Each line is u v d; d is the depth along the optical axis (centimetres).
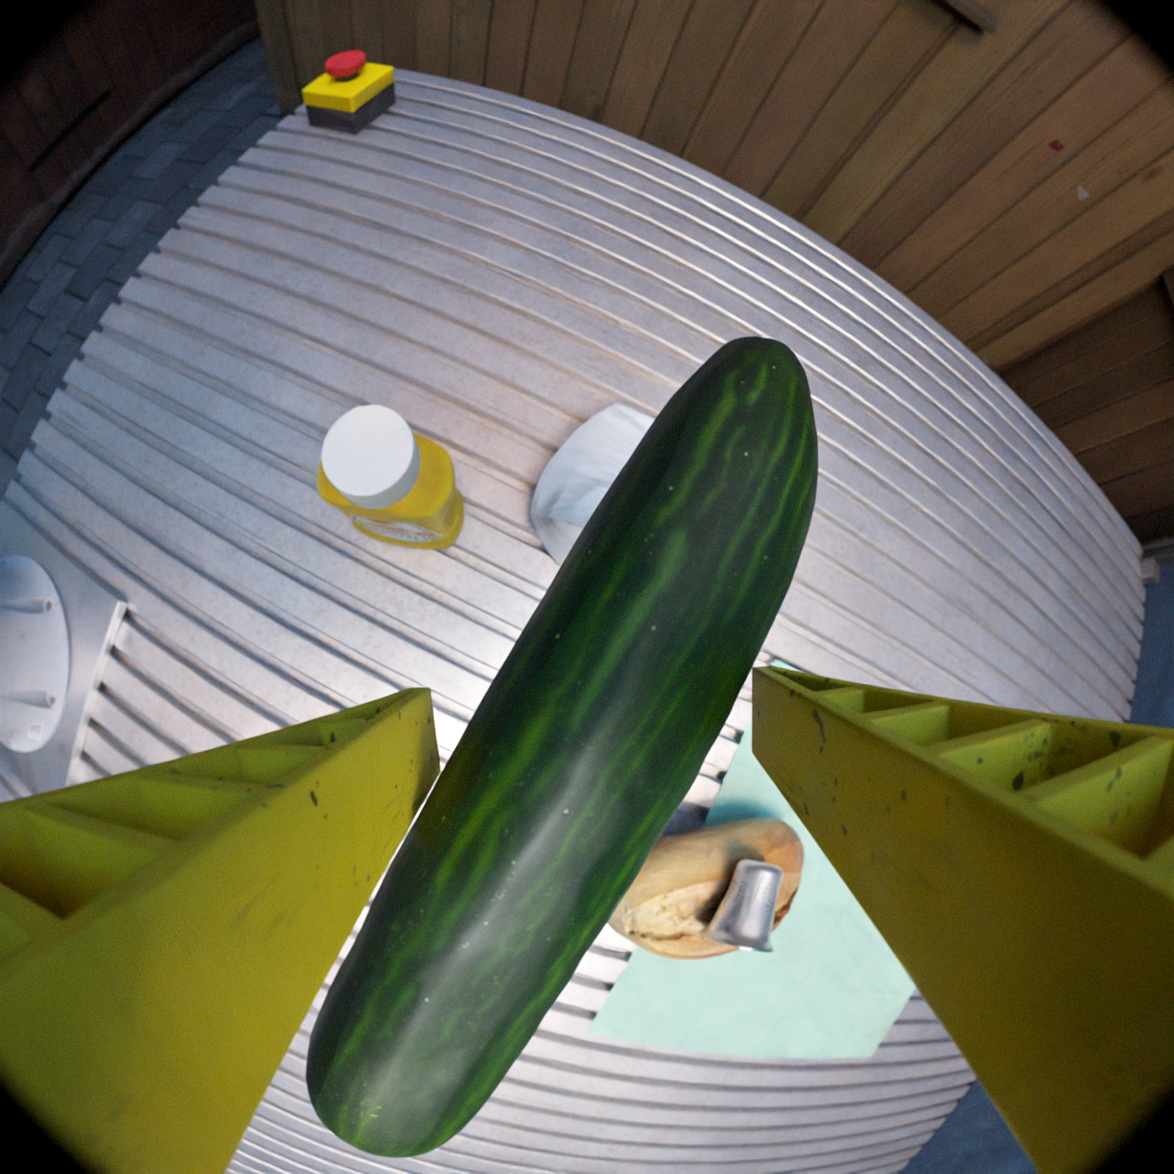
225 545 33.3
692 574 8.0
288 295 37.3
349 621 34.6
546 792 7.1
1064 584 48.7
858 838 5.4
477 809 7.2
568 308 40.3
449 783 7.7
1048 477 50.2
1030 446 50.5
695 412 9.1
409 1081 5.9
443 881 6.9
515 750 7.4
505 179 41.0
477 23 85.7
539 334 39.5
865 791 5.3
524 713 7.5
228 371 34.5
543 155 42.5
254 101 126.3
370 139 39.2
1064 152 56.1
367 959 6.6
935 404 47.3
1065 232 73.6
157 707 30.8
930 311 123.1
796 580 41.8
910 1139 37.0
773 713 8.6
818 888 38.3
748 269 44.3
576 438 35.2
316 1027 6.5
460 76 105.4
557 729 7.3
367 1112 5.5
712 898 28.8
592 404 39.6
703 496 8.3
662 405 40.7
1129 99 32.2
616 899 7.8
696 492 8.3
